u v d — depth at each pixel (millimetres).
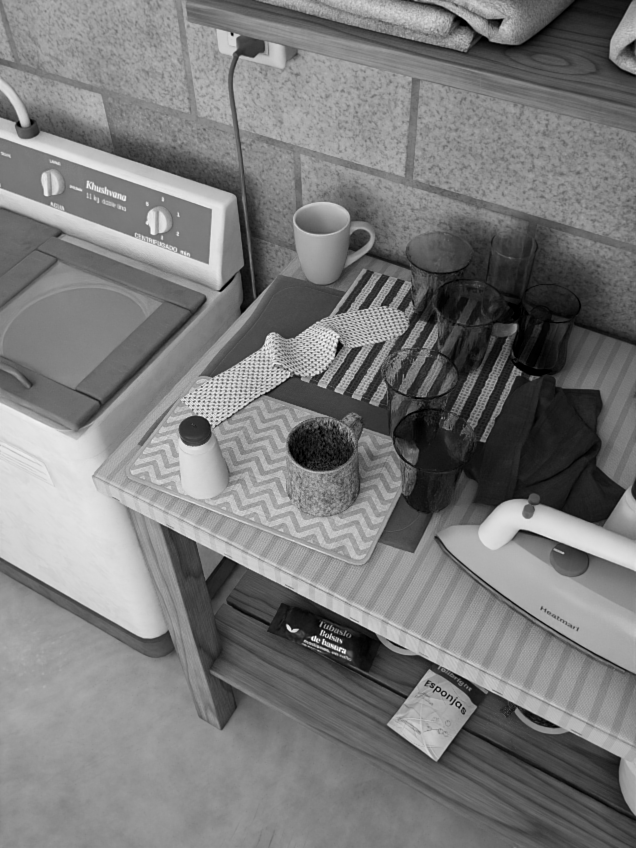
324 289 1321
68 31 1413
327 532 1017
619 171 1083
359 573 984
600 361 1204
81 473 1315
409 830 1605
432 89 1140
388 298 1299
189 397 1163
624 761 1287
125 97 1453
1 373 1283
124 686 1807
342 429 1016
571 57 783
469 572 973
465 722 1459
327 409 1154
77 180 1468
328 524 1025
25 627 1904
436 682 1485
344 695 1495
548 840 1332
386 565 990
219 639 1523
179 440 1011
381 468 1080
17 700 1792
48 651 1865
